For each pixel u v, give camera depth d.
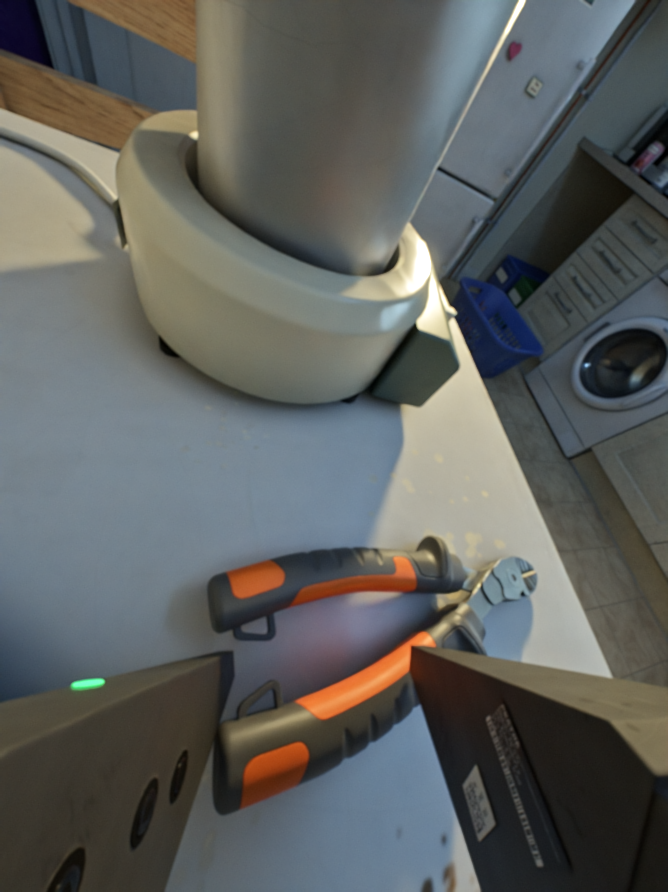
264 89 0.090
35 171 0.199
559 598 0.192
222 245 0.111
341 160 0.104
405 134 0.102
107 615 0.108
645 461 1.340
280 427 0.174
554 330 1.758
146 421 0.147
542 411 1.806
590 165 1.760
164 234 0.113
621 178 1.473
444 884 0.107
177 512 0.133
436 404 0.241
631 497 1.375
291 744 0.088
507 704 0.053
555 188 1.844
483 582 0.161
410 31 0.082
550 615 0.183
